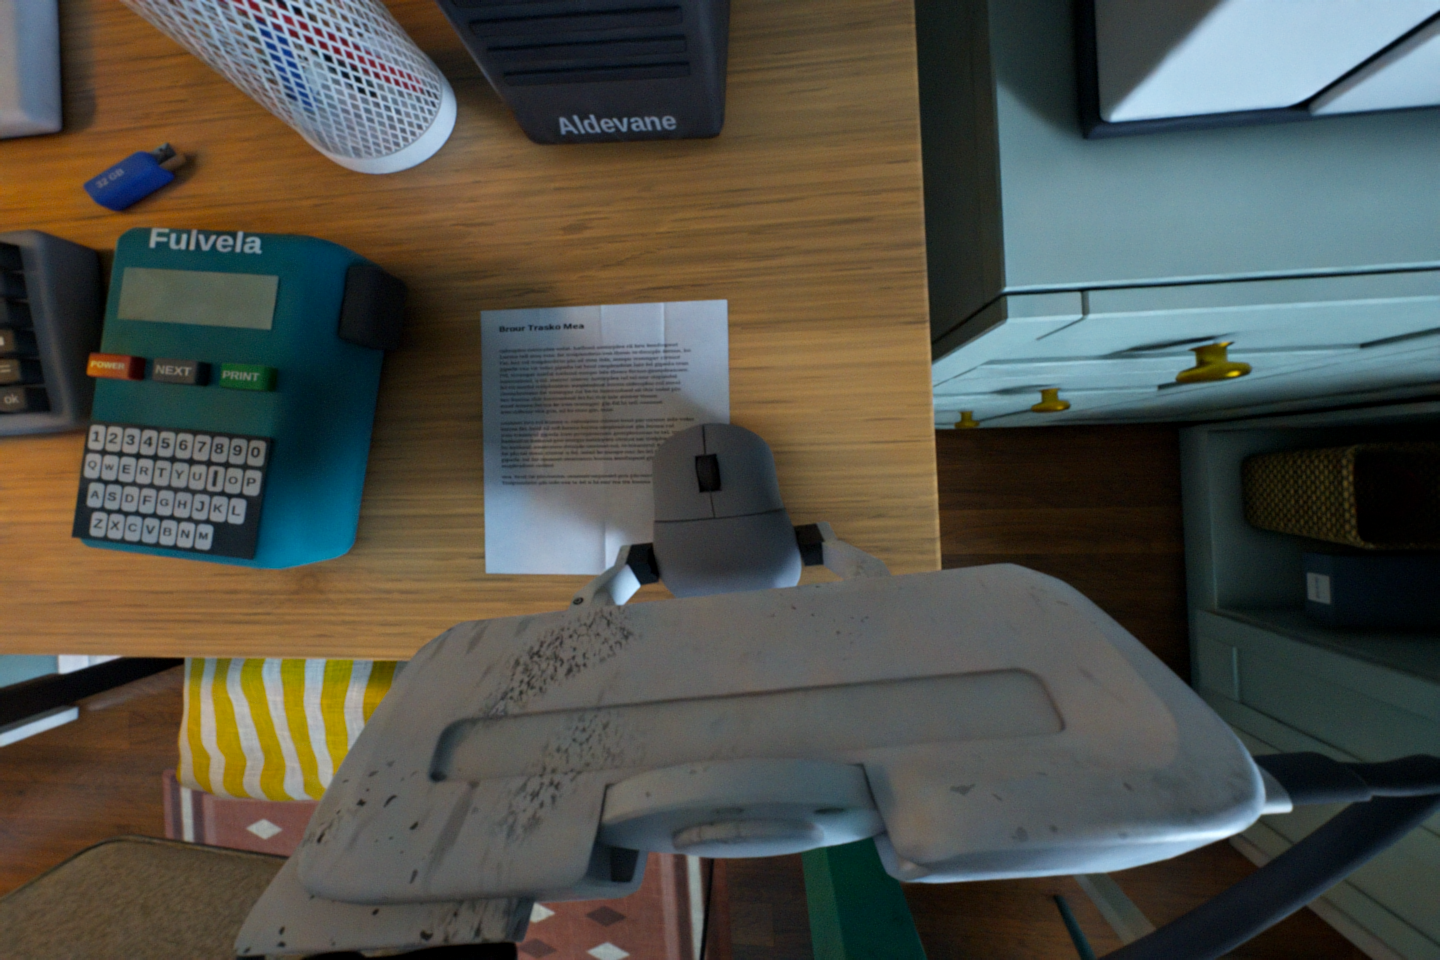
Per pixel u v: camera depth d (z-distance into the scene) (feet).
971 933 2.912
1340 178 0.616
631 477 0.640
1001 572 0.390
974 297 0.742
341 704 1.318
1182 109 0.578
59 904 1.190
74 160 0.728
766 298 0.624
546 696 0.337
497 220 0.660
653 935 3.090
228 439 0.553
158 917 1.180
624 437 0.641
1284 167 0.623
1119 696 0.265
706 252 0.632
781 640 0.355
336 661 1.337
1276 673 2.174
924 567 0.604
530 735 0.315
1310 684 2.041
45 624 0.732
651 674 0.342
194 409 0.559
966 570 0.402
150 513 0.563
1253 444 2.470
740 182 0.627
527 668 0.367
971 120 0.725
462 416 0.665
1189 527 2.755
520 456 0.656
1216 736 0.231
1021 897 2.884
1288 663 2.105
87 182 0.691
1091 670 0.287
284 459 0.557
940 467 2.932
